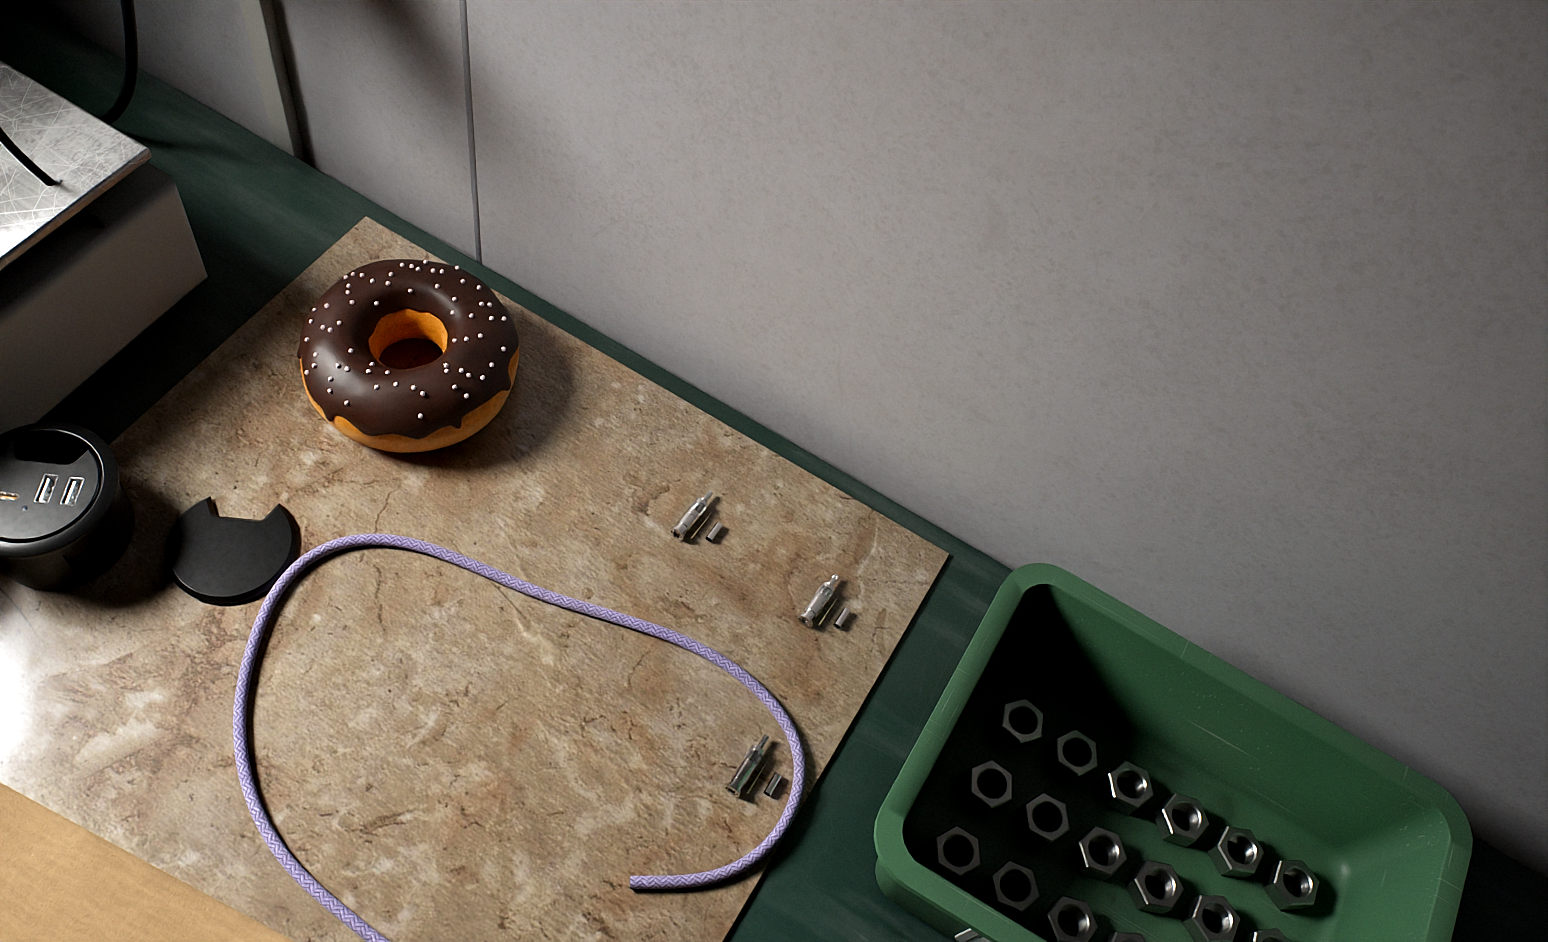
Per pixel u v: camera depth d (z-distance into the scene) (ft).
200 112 2.223
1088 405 1.645
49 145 1.711
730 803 1.674
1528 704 1.603
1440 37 1.073
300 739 1.635
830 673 1.799
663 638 1.780
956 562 1.940
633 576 1.838
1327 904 1.705
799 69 1.492
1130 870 1.696
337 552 1.789
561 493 1.896
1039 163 1.405
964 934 1.532
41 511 1.615
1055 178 1.408
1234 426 1.533
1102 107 1.309
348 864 1.558
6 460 1.647
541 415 1.967
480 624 1.762
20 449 1.695
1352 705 1.797
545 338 2.050
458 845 1.591
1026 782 1.745
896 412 1.873
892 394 1.847
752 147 1.629
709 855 1.632
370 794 1.610
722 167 1.687
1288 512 1.589
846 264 1.697
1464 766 1.761
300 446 1.874
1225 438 1.556
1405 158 1.169
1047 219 1.457
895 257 1.637
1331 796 1.670
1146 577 1.839
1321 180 1.233
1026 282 1.547
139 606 1.700
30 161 1.640
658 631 1.778
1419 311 1.279
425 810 1.609
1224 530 1.677
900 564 1.915
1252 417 1.507
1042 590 1.687
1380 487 1.477
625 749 1.694
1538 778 1.695
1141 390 1.574
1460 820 1.570
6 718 1.590
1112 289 1.481
